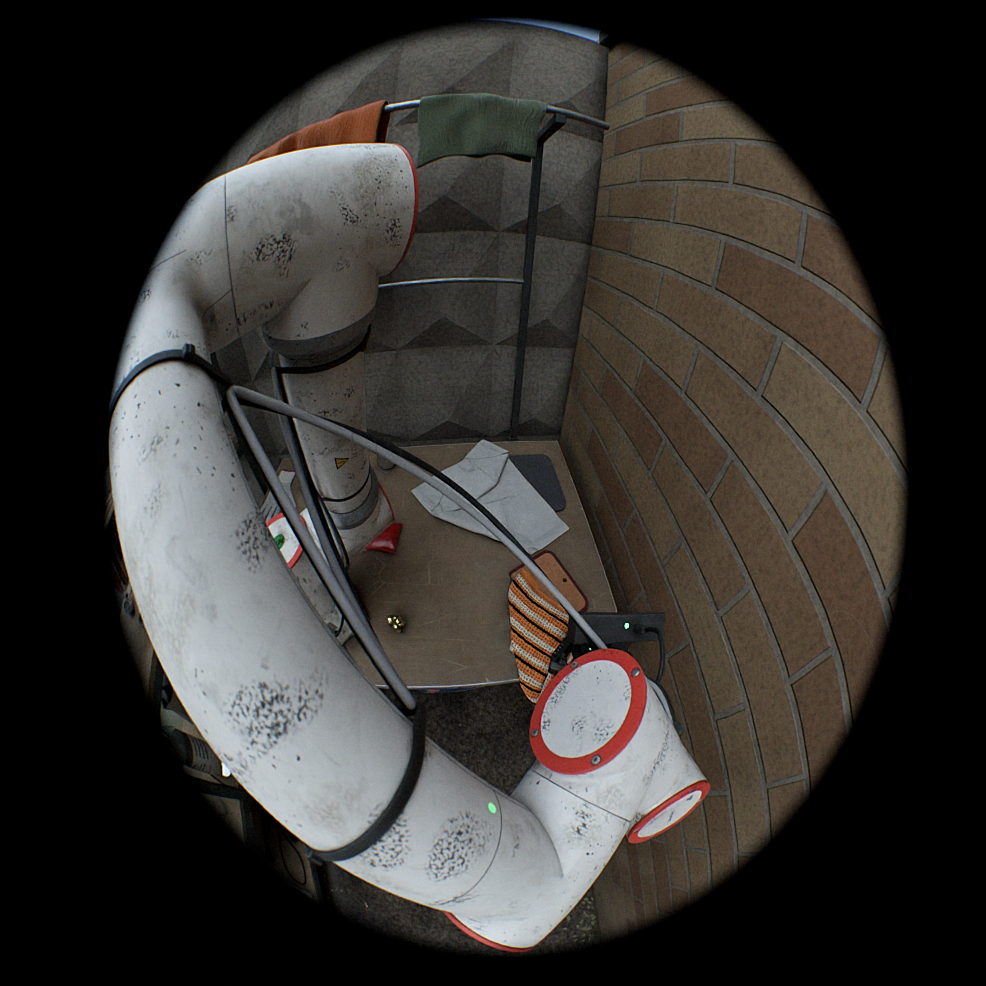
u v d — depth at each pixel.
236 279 0.076
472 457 0.837
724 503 0.305
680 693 0.358
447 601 0.551
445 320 0.698
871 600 0.068
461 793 0.074
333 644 0.081
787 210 0.096
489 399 0.912
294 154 0.064
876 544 0.072
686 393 0.367
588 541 0.673
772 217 0.123
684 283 0.320
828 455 0.139
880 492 0.069
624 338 0.524
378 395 0.814
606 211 0.479
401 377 0.811
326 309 0.151
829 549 0.136
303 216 0.089
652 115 0.207
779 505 0.211
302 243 0.100
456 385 0.844
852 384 0.094
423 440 0.973
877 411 0.066
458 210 0.519
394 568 0.586
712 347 0.296
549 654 0.486
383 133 0.247
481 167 0.453
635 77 0.166
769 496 0.227
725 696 0.257
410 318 0.692
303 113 0.187
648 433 0.482
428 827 0.054
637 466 0.527
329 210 0.100
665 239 0.330
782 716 0.148
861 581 0.086
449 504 0.697
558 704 0.151
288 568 0.083
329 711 0.058
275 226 0.078
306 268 0.116
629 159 0.332
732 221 0.187
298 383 0.195
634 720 0.108
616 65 0.176
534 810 0.097
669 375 0.402
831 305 0.094
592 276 0.616
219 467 0.062
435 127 0.245
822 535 0.147
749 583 0.253
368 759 0.058
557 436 1.049
